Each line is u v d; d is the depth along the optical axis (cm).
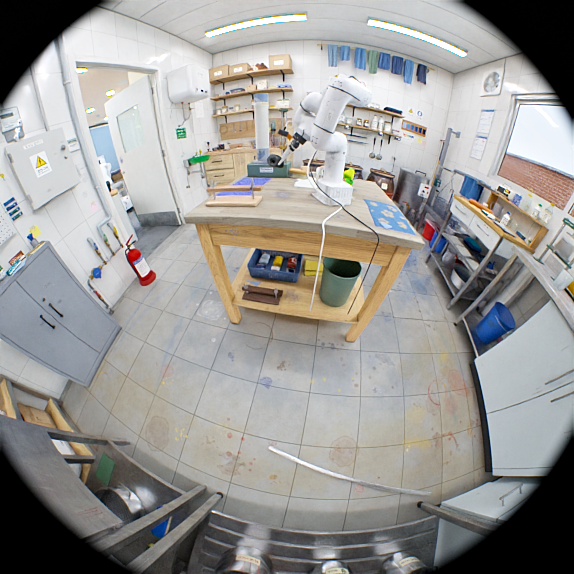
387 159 212.3
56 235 59.5
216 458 57.8
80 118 43.5
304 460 59.3
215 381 89.3
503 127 50.9
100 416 56.6
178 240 196.1
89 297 77.1
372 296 75.9
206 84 120.4
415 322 114.7
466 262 100.9
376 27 54.5
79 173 63.9
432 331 107.3
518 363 37.9
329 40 98.1
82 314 71.0
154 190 186.9
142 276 136.8
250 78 157.1
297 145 58.4
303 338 110.8
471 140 100.3
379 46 86.6
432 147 170.9
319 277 115.9
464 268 122.2
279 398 84.2
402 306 126.2
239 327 116.2
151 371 88.0
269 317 122.2
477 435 44.1
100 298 103.0
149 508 22.0
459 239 128.9
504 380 43.7
